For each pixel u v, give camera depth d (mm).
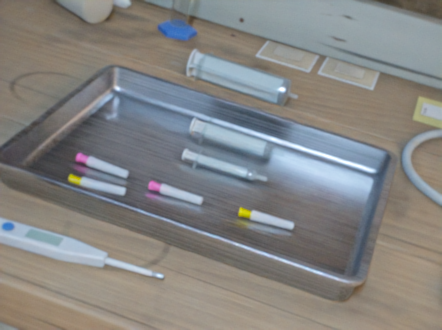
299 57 973
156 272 566
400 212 715
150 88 789
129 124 748
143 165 691
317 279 574
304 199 694
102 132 725
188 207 649
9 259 558
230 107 773
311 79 934
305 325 559
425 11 969
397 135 849
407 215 713
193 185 679
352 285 564
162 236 600
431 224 707
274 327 550
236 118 776
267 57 963
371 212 685
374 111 890
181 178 685
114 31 940
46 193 614
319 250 633
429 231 697
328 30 987
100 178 660
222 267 596
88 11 930
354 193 720
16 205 613
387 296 606
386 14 956
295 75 935
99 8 940
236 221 645
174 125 764
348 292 577
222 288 575
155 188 655
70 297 537
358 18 969
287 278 583
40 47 863
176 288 565
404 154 797
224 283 581
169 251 600
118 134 728
